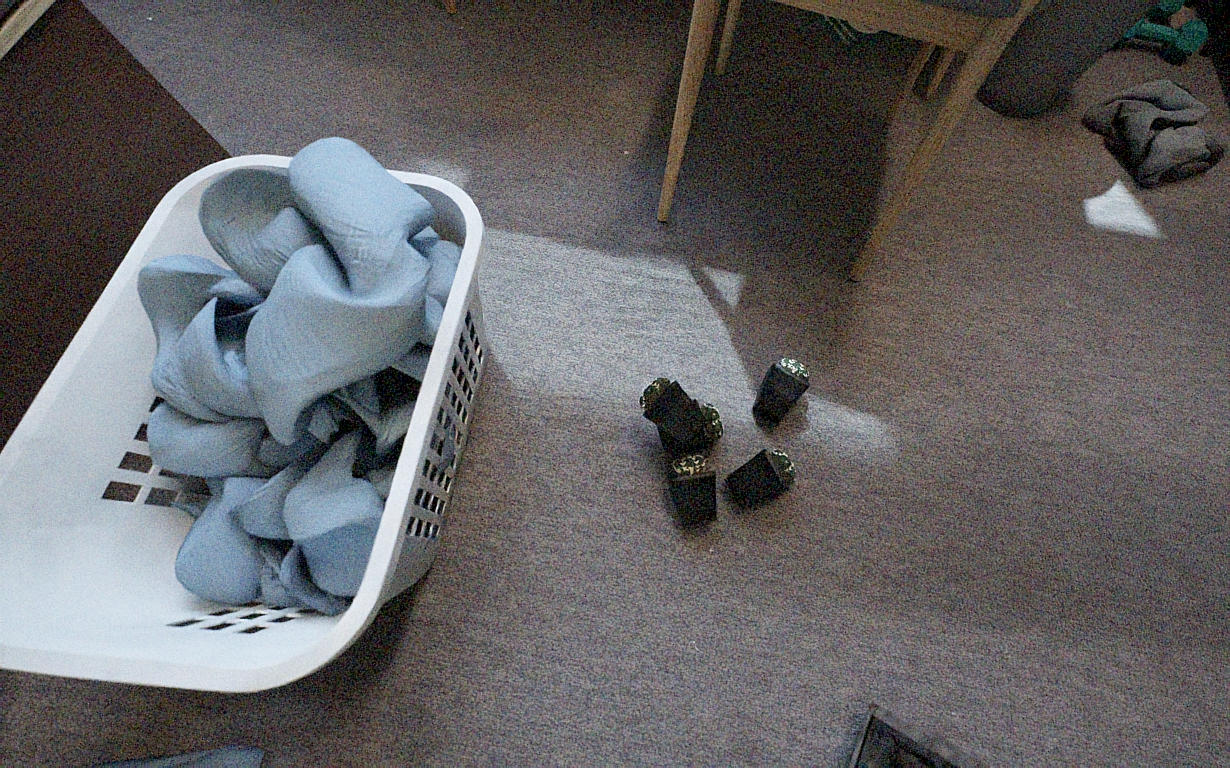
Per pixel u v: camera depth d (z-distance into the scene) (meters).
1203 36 1.137
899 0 0.557
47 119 0.526
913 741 0.535
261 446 0.576
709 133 1.022
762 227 0.940
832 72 1.114
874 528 0.743
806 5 0.591
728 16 0.956
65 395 0.485
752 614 0.690
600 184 0.956
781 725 0.642
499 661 0.651
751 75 1.095
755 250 0.919
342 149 0.519
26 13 0.489
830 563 0.721
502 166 0.959
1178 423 0.837
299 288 0.443
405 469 0.472
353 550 0.564
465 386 0.720
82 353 0.496
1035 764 0.642
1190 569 0.747
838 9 0.584
